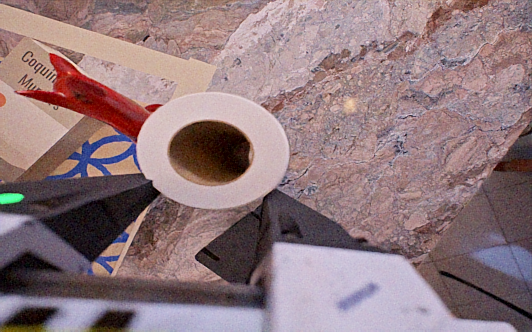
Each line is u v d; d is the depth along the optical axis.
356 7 0.152
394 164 0.168
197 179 0.082
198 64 0.165
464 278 0.969
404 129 0.163
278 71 0.163
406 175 0.169
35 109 0.156
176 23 0.162
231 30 0.160
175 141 0.078
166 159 0.076
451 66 0.154
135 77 0.171
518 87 0.153
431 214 0.172
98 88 0.085
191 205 0.079
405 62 0.156
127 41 0.167
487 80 0.154
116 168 0.183
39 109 0.156
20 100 0.156
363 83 0.160
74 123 0.156
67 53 0.171
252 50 0.161
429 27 0.151
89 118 0.160
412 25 0.151
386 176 0.170
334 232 0.058
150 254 0.196
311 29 0.156
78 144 0.178
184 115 0.073
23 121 0.158
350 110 0.164
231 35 0.161
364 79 0.159
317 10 0.154
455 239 0.942
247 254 0.178
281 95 0.165
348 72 0.159
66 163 0.186
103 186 0.061
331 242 0.051
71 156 0.184
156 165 0.077
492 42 0.150
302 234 0.052
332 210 0.177
